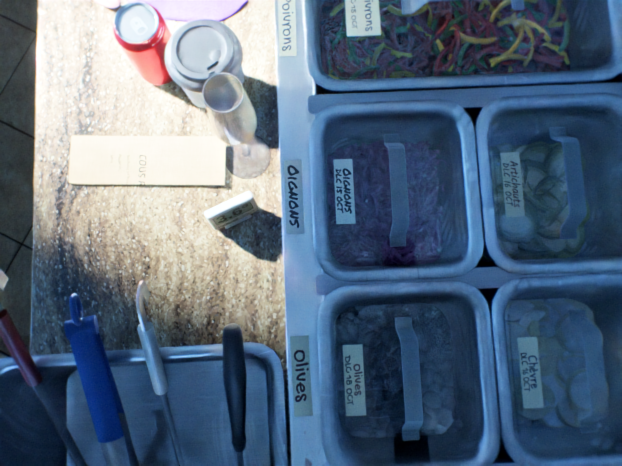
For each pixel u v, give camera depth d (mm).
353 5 547
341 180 522
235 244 744
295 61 554
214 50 652
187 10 786
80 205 751
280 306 733
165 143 759
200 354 578
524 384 497
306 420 507
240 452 613
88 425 711
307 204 534
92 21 787
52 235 745
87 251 743
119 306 733
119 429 574
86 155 756
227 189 754
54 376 688
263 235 746
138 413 713
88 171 753
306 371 512
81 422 712
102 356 545
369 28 544
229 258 741
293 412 508
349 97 532
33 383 567
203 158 754
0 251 1626
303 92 549
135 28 659
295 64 553
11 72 1701
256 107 770
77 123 767
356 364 499
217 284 737
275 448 568
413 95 532
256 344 579
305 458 502
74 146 758
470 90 533
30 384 567
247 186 755
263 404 714
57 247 743
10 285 1613
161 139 759
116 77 776
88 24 786
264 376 718
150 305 733
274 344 726
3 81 1697
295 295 522
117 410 609
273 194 753
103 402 556
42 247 743
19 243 1632
